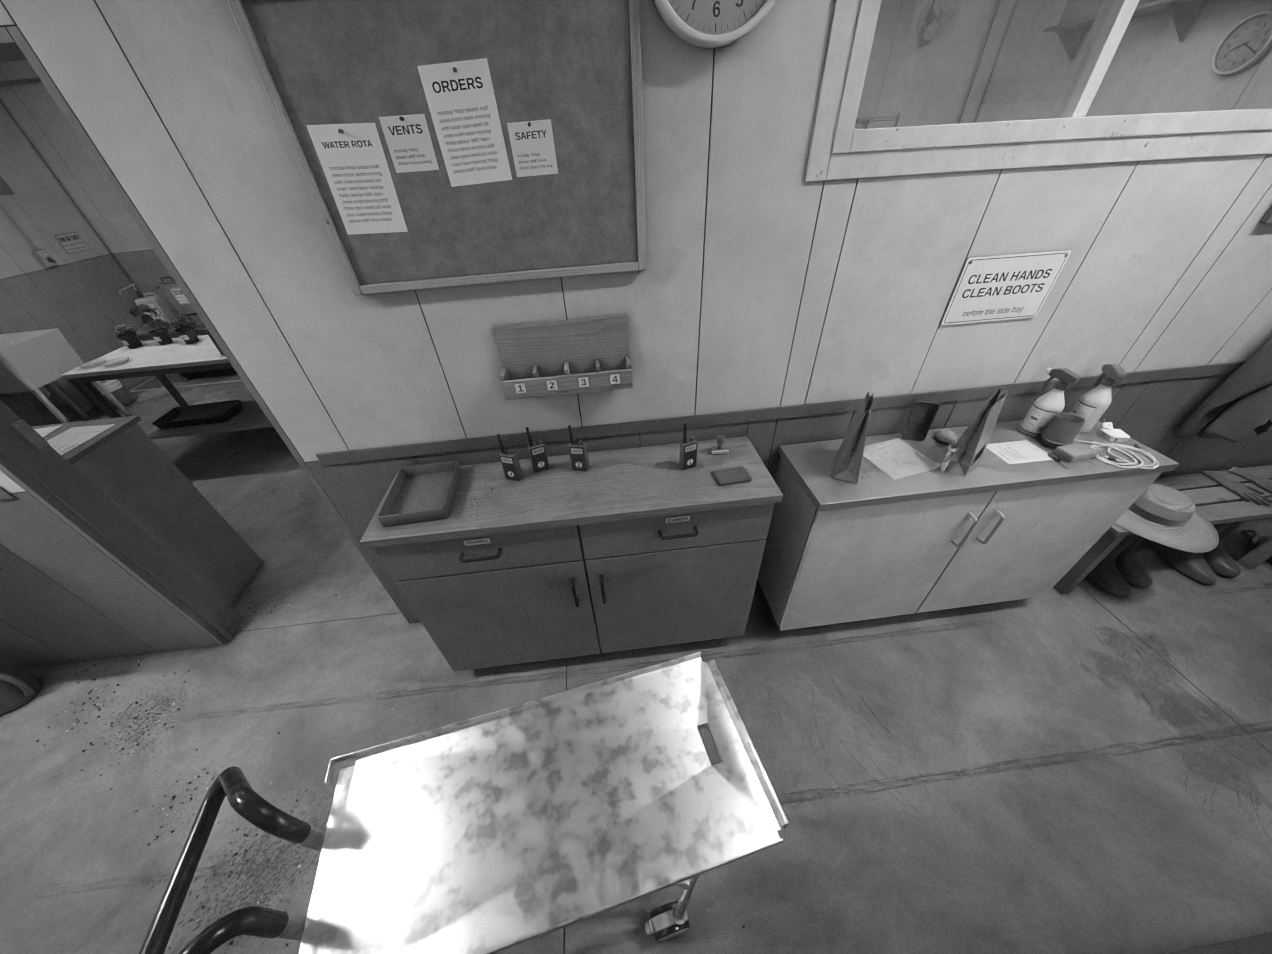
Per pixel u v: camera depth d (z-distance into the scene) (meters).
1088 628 1.870
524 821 0.710
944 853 1.316
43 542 1.548
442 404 1.369
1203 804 1.366
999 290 1.314
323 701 1.806
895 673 1.767
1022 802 1.404
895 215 1.154
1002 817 1.376
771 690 1.742
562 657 1.797
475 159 0.975
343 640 2.035
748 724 1.645
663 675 0.894
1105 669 1.726
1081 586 2.040
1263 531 2.237
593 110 0.943
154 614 1.856
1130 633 1.840
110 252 4.614
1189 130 1.082
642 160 1.003
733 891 1.278
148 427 3.920
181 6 0.792
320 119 0.904
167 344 3.192
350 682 1.867
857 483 1.415
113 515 1.637
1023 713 1.617
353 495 1.561
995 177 1.119
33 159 4.001
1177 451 1.877
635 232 1.105
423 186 0.997
